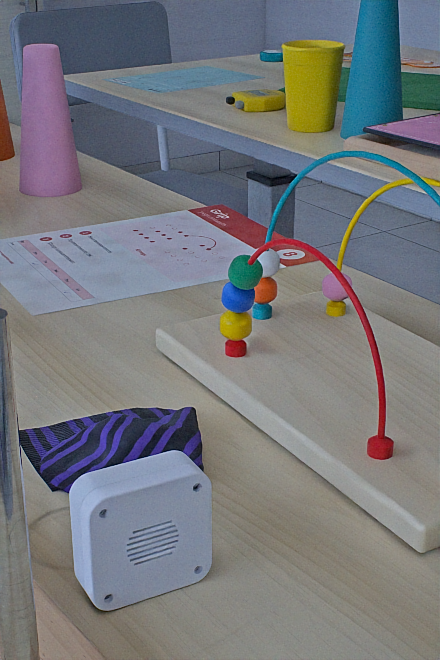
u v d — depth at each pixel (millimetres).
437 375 726
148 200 1208
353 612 524
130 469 521
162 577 532
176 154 4101
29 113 1197
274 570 556
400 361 747
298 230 3498
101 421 677
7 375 371
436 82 1543
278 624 515
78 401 738
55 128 1202
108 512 501
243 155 4279
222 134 1293
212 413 721
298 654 495
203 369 746
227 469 652
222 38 4045
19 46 2115
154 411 717
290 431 656
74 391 753
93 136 3864
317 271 985
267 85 1564
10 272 982
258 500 619
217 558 566
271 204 1795
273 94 1389
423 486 592
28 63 1180
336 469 617
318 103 1246
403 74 1608
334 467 619
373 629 512
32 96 1189
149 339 839
